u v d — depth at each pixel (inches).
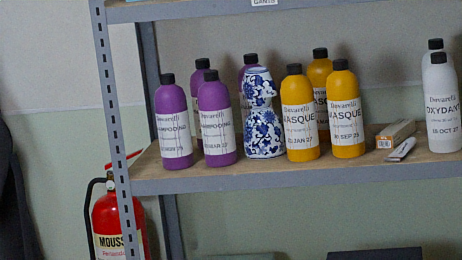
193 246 148.32
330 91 127.52
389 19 137.85
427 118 126.66
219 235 147.41
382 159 126.71
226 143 130.35
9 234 148.25
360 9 138.14
